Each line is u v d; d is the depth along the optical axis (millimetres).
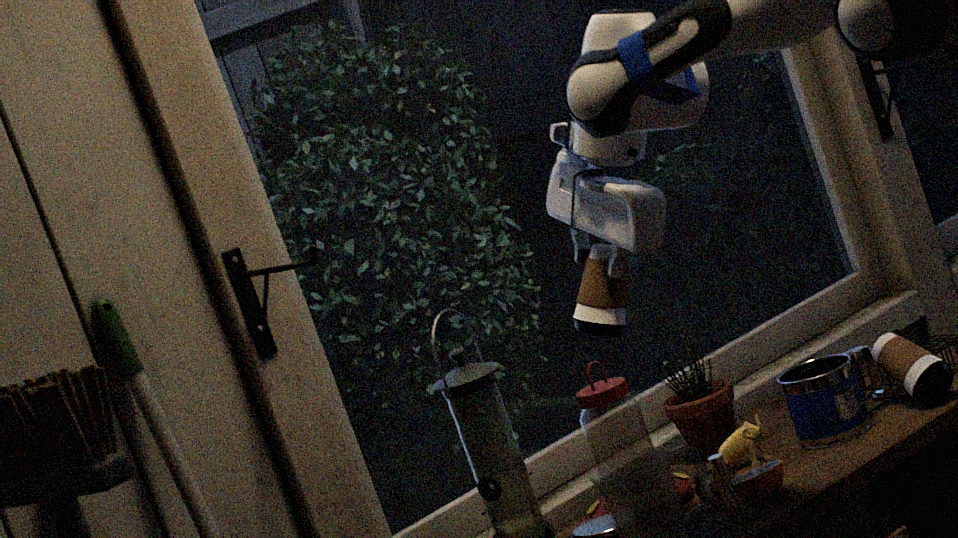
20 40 2682
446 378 2851
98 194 2726
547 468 3153
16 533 2620
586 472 3191
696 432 3128
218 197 2800
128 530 2708
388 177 6455
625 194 2672
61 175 2698
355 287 6328
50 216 2684
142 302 2749
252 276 2783
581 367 3262
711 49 2462
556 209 2811
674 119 2616
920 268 3599
